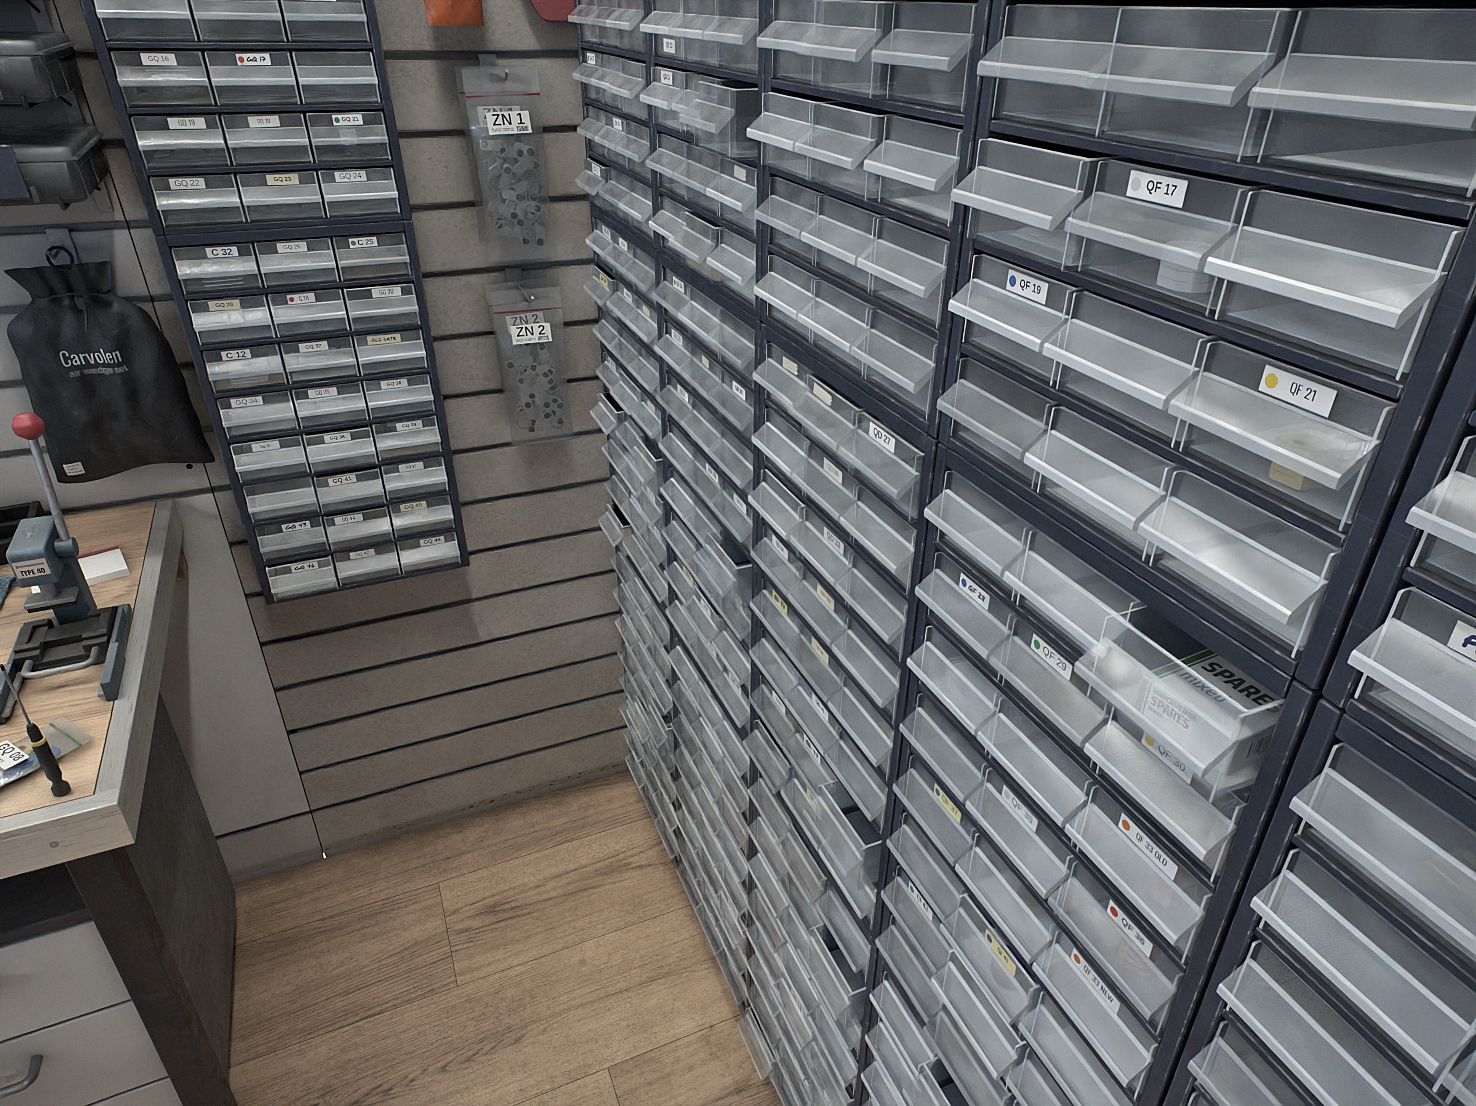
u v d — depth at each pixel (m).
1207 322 0.452
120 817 0.954
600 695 2.032
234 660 1.663
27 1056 1.148
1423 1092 0.431
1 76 1.010
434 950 1.749
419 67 1.359
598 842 1.968
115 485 1.459
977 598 0.678
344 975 1.706
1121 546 0.536
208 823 1.674
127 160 1.281
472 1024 1.626
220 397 1.320
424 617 1.768
